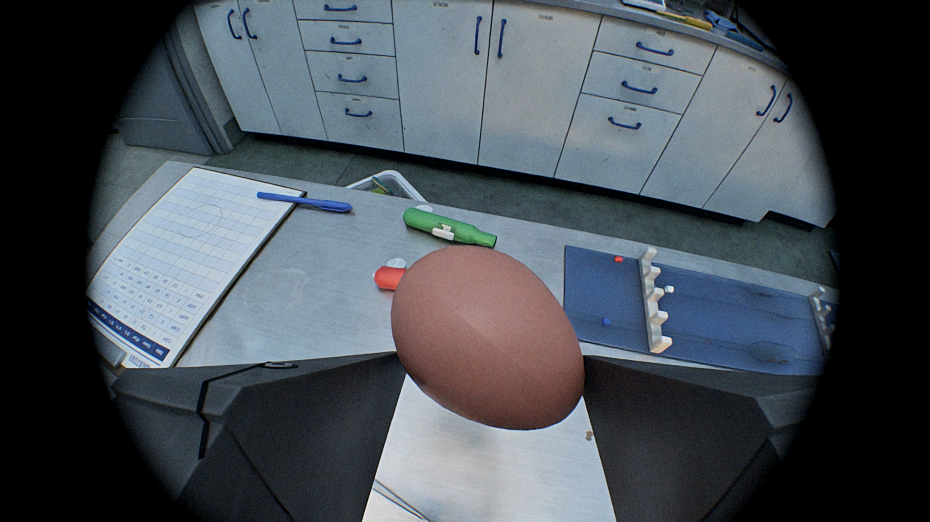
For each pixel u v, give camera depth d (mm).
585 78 1271
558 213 1680
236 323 337
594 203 1740
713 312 369
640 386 72
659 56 1135
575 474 269
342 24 1281
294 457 54
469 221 443
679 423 55
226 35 1377
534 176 1781
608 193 1762
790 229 1732
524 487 263
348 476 76
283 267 383
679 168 1475
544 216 1662
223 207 433
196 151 1839
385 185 1355
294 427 55
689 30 1019
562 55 1222
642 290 382
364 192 467
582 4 1050
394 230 427
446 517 247
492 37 1225
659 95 1248
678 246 1588
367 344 333
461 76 1374
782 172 1335
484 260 107
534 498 258
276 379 51
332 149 1918
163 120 1687
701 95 1200
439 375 97
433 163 1854
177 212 424
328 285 372
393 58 1365
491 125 1527
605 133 1435
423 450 277
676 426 56
